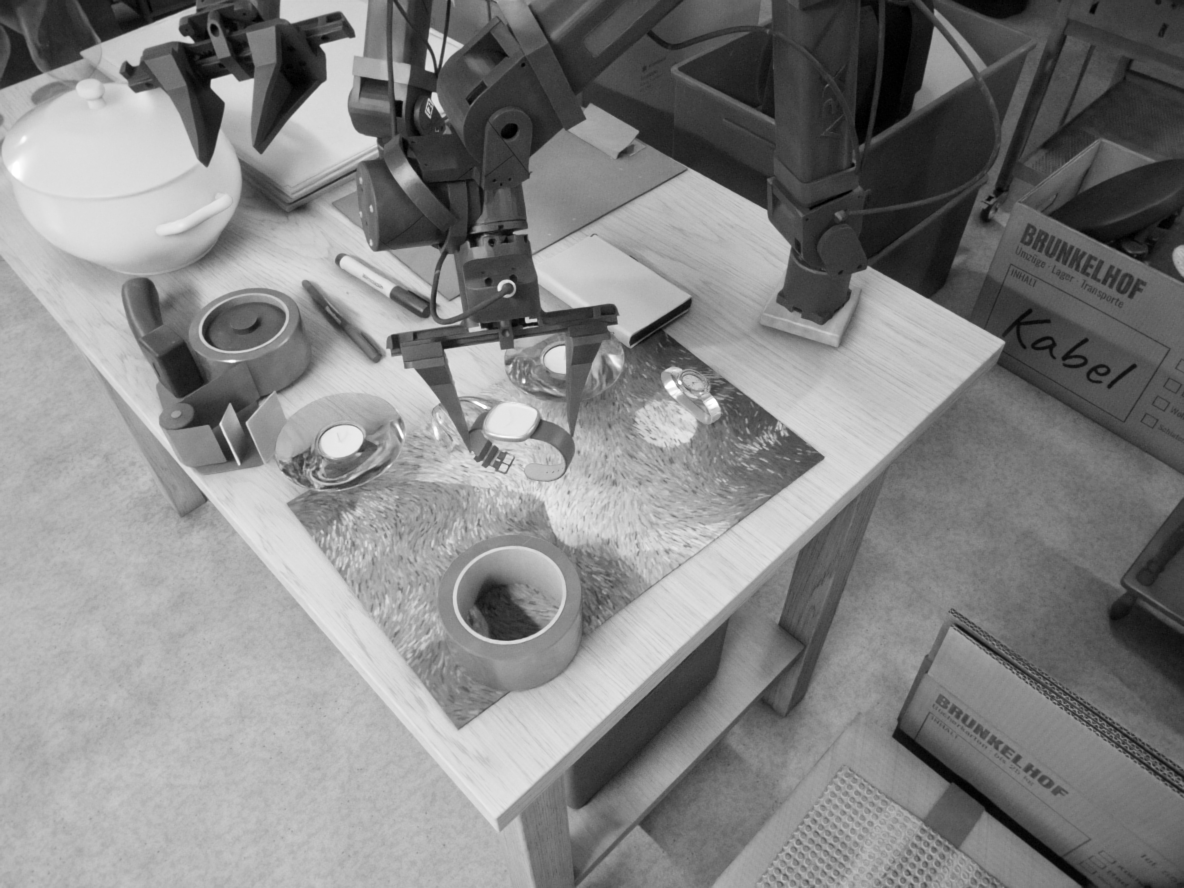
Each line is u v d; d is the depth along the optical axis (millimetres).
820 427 832
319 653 1569
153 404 856
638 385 864
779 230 837
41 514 1761
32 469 1833
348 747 1462
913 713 1201
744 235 1014
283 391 865
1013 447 1854
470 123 594
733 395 855
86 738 1472
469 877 1335
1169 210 1642
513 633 697
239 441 801
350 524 763
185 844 1366
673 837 1370
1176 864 944
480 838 1370
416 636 696
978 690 1017
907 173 1671
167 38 1270
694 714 1243
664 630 701
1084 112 2414
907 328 916
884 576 1661
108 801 1407
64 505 1775
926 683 1108
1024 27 3022
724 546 750
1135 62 2871
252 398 844
